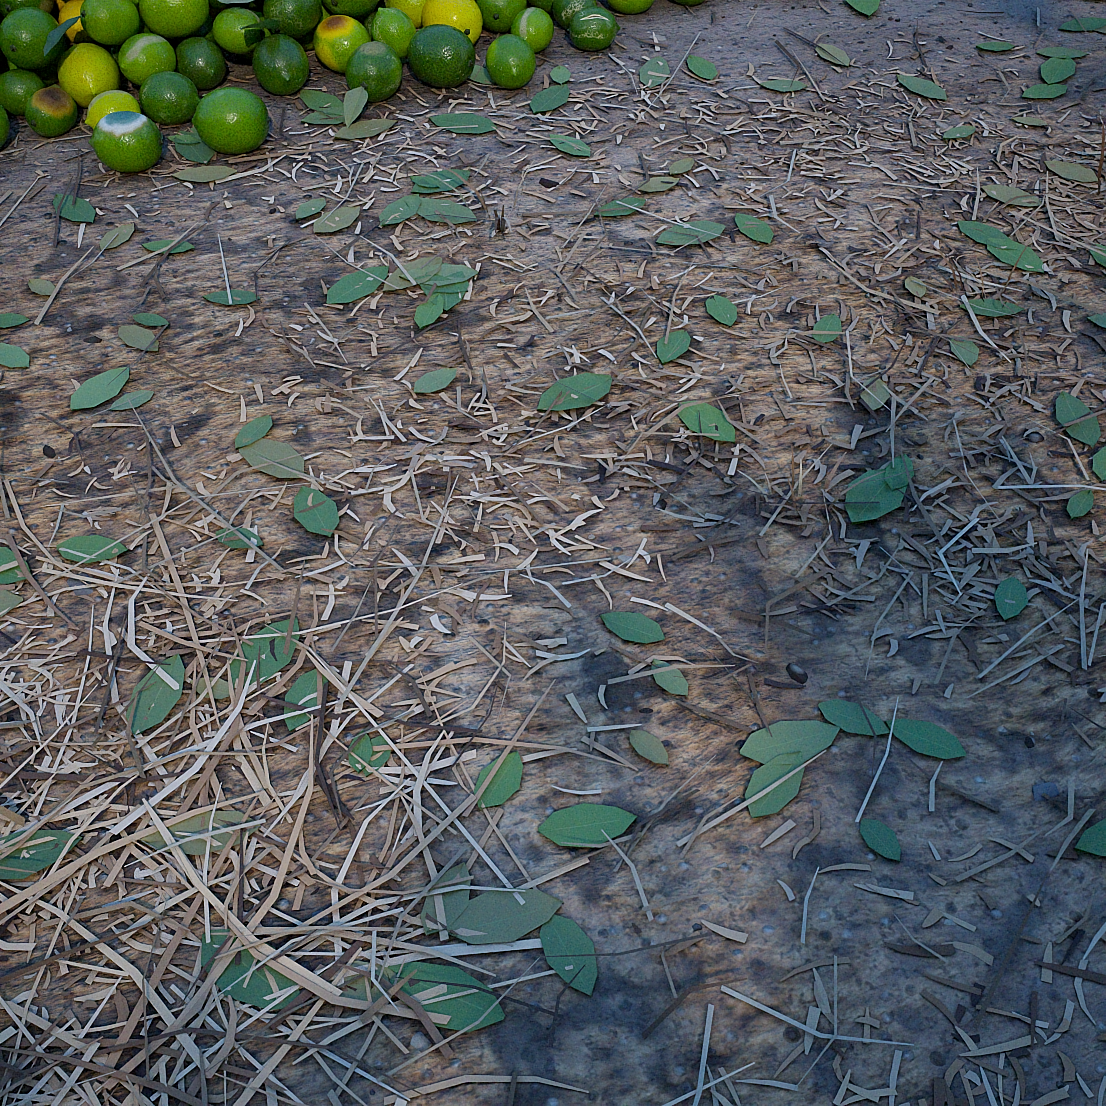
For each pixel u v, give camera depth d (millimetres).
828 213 1450
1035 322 1324
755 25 1759
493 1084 814
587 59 1696
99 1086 810
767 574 1096
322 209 1466
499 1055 826
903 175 1507
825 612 1066
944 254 1398
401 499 1159
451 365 1279
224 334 1316
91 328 1322
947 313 1335
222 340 1309
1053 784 956
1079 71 1667
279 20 1616
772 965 865
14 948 873
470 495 1162
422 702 1002
